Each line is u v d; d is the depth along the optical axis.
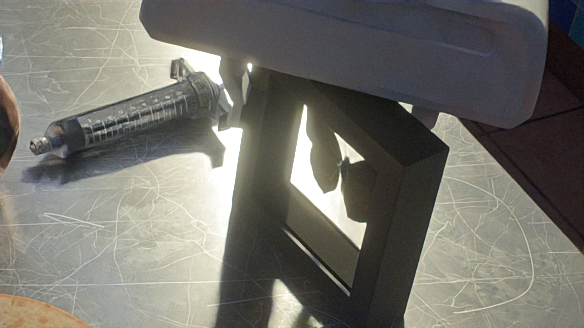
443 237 0.831
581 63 2.440
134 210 0.813
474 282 0.806
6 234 0.785
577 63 2.449
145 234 0.800
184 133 0.870
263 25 0.703
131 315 0.753
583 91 2.453
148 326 0.749
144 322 0.751
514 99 0.703
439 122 0.911
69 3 0.954
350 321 0.769
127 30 0.940
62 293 0.758
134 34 0.938
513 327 0.784
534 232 0.845
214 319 0.759
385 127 0.706
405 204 0.707
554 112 2.434
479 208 0.854
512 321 0.788
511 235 0.840
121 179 0.831
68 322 0.738
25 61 0.901
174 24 0.711
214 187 0.837
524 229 0.846
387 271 0.738
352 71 0.710
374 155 0.702
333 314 0.773
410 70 0.705
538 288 0.810
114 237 0.795
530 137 2.374
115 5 0.959
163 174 0.839
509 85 0.700
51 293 0.757
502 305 0.796
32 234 0.788
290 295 0.780
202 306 0.765
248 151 0.796
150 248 0.792
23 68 0.896
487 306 0.794
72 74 0.898
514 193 0.869
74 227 0.797
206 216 0.817
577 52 2.442
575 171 2.323
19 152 0.837
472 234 0.836
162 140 0.862
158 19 0.711
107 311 0.753
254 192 0.810
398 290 0.758
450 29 0.691
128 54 0.921
